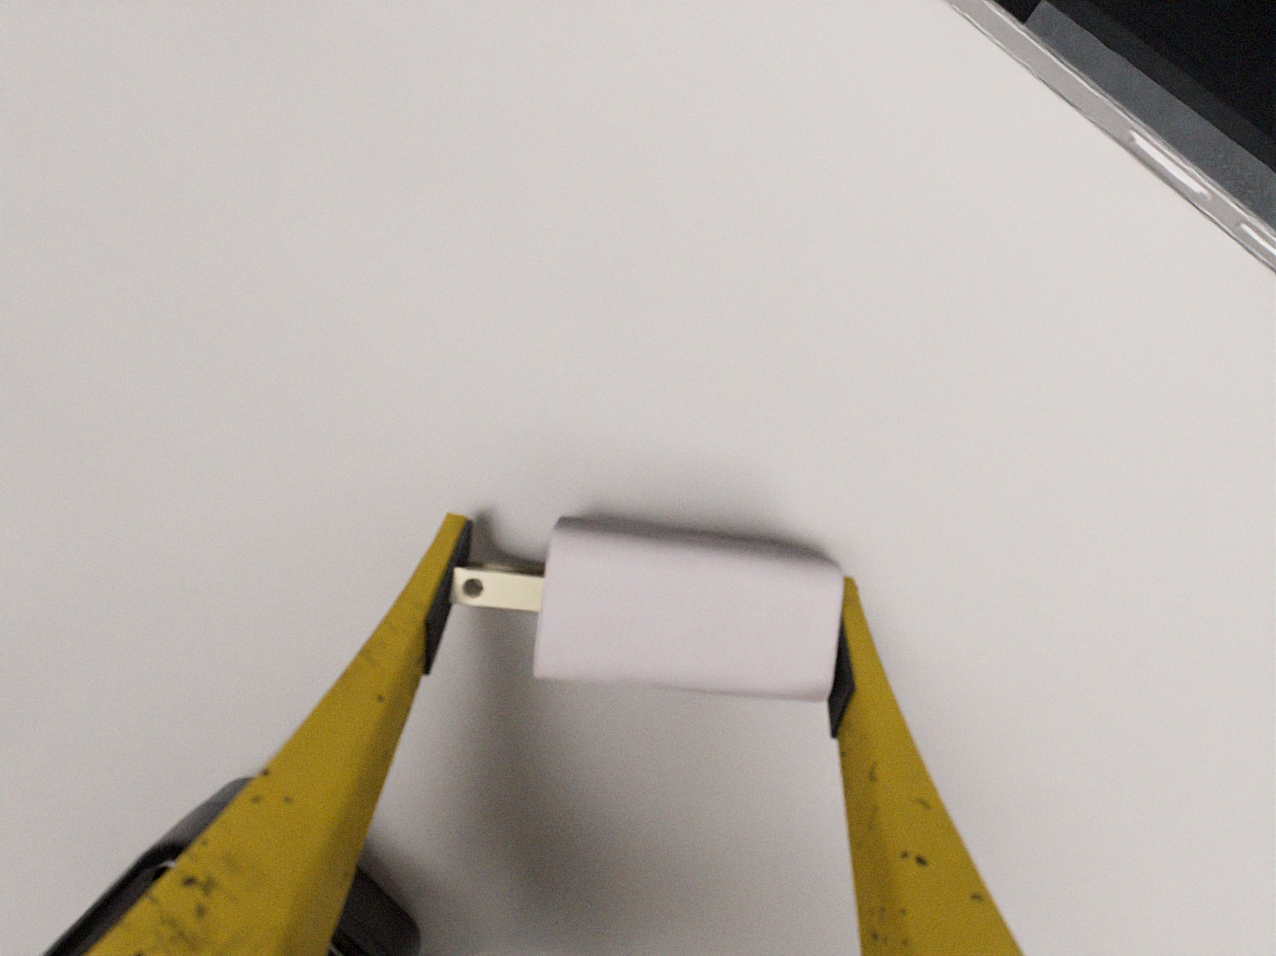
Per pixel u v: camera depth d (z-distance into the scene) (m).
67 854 0.184
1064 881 0.190
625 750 0.187
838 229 0.188
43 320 0.183
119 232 0.184
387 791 0.186
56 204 0.183
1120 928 0.190
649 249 0.187
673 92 0.187
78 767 0.184
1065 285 0.190
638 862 0.187
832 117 0.188
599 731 0.187
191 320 0.184
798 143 0.188
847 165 0.188
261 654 0.185
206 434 0.184
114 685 0.184
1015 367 0.189
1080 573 0.190
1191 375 0.190
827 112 0.188
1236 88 0.180
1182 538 0.191
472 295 0.186
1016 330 0.189
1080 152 0.190
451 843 0.186
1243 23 0.180
